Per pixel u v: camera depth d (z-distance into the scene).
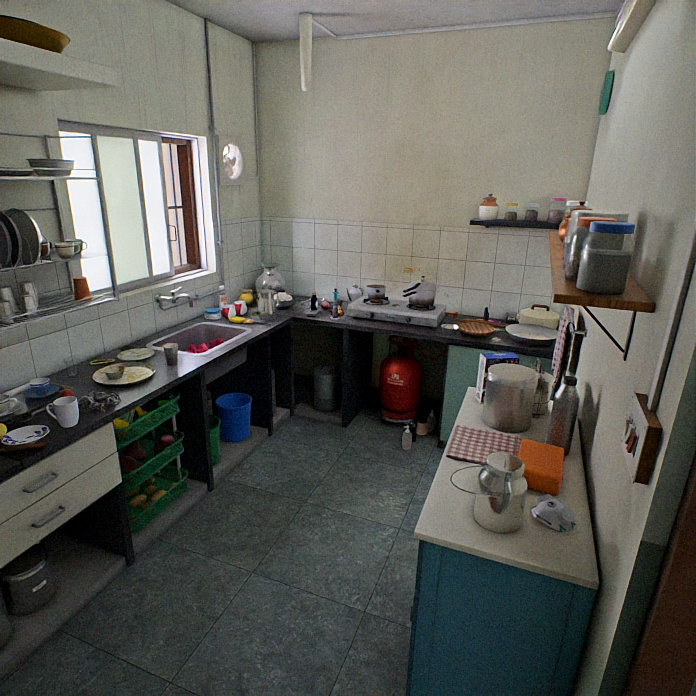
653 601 0.883
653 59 1.458
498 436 1.698
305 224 3.796
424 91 3.195
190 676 1.776
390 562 2.323
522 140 3.070
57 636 1.917
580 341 2.214
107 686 1.735
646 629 0.898
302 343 4.148
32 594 1.927
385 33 3.164
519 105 3.018
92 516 2.244
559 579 1.142
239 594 2.127
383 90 3.288
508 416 1.714
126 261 2.800
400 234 3.539
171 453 2.531
